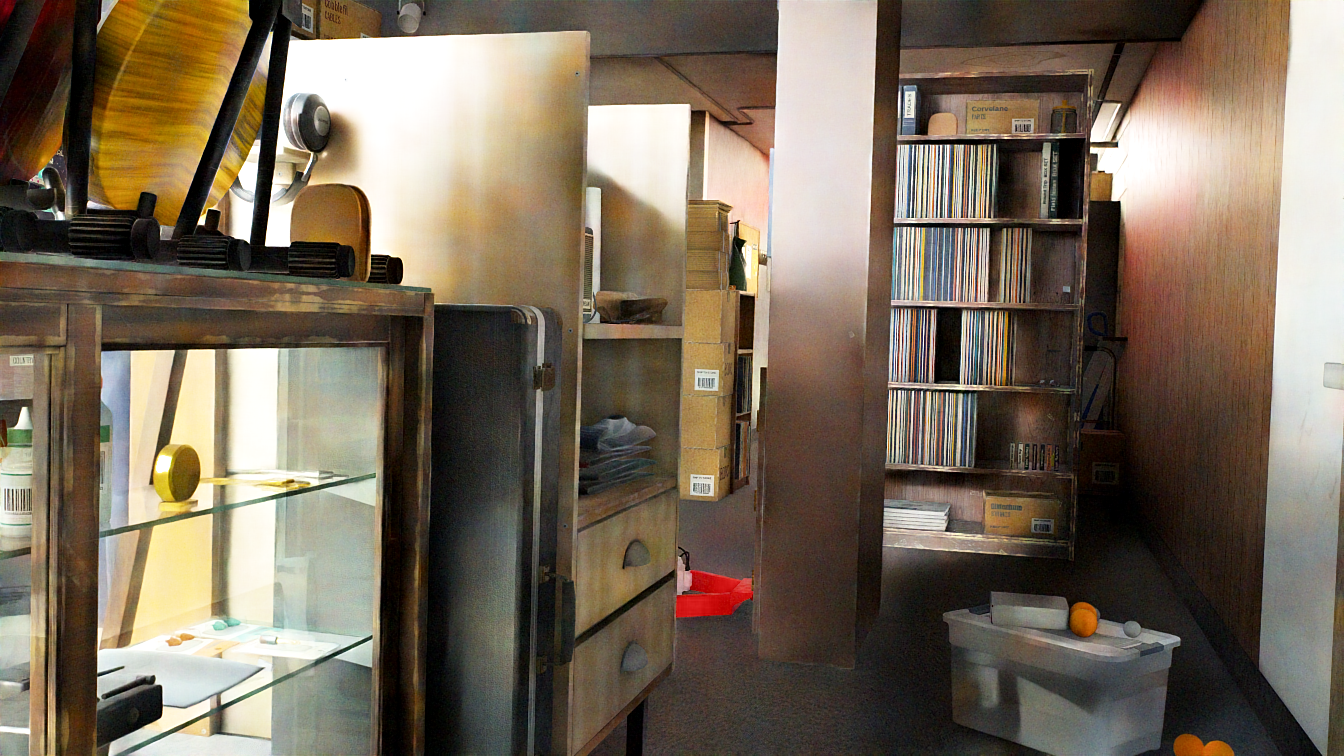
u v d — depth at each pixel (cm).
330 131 185.5
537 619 169.0
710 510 627.4
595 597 188.0
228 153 161.3
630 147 232.9
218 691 134.3
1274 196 316.5
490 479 163.3
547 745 174.6
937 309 565.5
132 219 107.5
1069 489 530.6
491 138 178.8
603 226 234.7
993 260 558.4
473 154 179.6
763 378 344.5
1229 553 360.0
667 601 228.5
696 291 658.7
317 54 185.7
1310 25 284.1
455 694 165.5
